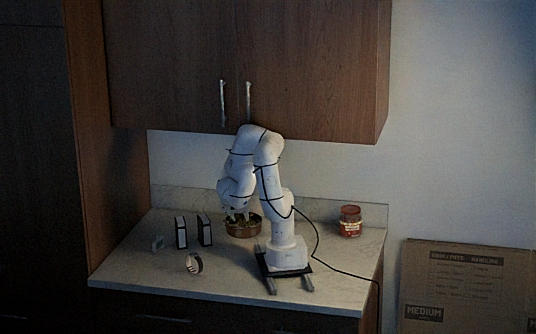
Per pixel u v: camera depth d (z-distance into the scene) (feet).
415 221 11.687
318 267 10.830
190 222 12.052
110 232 11.264
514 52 10.605
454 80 10.899
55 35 9.724
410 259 11.717
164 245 11.443
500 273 11.465
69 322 11.084
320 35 9.980
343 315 9.989
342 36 9.922
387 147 11.417
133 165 11.820
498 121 10.947
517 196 11.227
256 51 10.231
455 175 11.328
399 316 11.971
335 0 9.798
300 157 11.763
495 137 11.027
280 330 10.248
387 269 12.035
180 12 10.288
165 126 10.857
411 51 10.902
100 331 11.016
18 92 10.092
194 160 12.162
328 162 11.690
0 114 10.254
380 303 12.004
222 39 10.280
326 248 11.282
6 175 10.533
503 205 11.314
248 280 10.570
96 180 10.750
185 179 12.301
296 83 10.250
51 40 9.758
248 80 10.381
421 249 11.649
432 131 11.197
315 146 11.655
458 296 11.676
